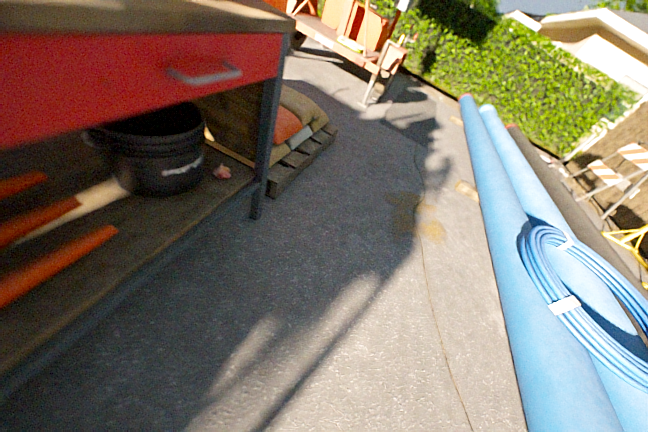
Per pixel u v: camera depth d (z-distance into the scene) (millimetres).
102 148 560
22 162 622
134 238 607
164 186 686
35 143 669
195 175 750
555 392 795
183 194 747
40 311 456
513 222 1472
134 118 705
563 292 972
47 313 458
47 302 468
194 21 368
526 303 1060
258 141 827
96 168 691
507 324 1101
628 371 845
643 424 880
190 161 695
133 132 724
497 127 3535
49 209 529
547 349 895
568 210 2207
